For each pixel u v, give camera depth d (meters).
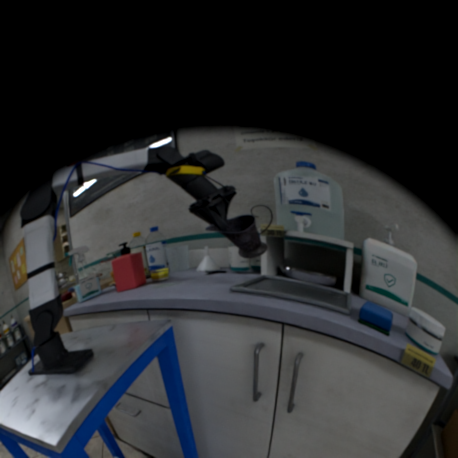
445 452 0.541
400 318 0.396
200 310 0.454
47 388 0.335
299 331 0.379
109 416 1.097
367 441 0.459
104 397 0.324
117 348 0.388
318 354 0.392
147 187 0.492
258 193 0.434
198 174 0.196
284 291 0.424
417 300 0.446
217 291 0.442
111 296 0.580
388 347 0.288
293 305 0.364
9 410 0.314
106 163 0.098
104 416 0.333
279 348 0.428
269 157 0.256
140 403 0.846
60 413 0.280
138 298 0.480
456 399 0.553
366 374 0.360
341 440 0.501
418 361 0.261
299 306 0.361
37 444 0.272
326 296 0.419
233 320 0.431
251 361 0.485
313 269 0.613
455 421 0.494
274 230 0.407
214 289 0.458
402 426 0.377
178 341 0.542
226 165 0.340
